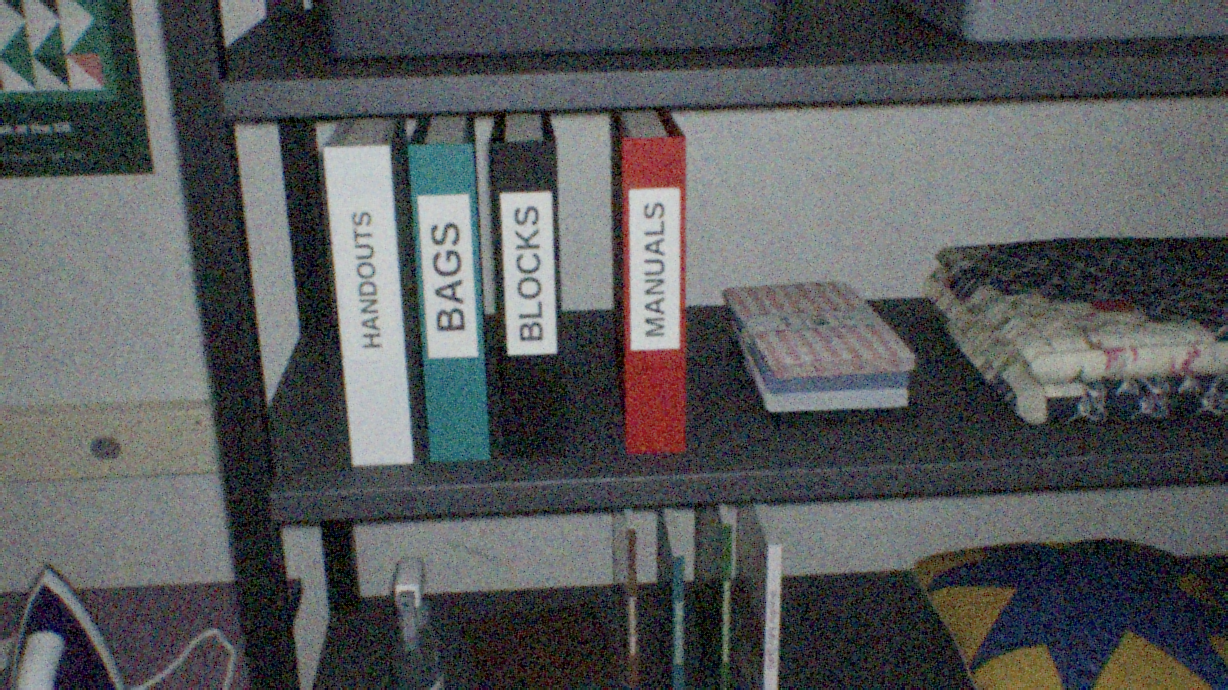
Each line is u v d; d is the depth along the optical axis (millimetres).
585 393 1384
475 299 1186
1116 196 1628
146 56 1490
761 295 1454
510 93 1076
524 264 1177
